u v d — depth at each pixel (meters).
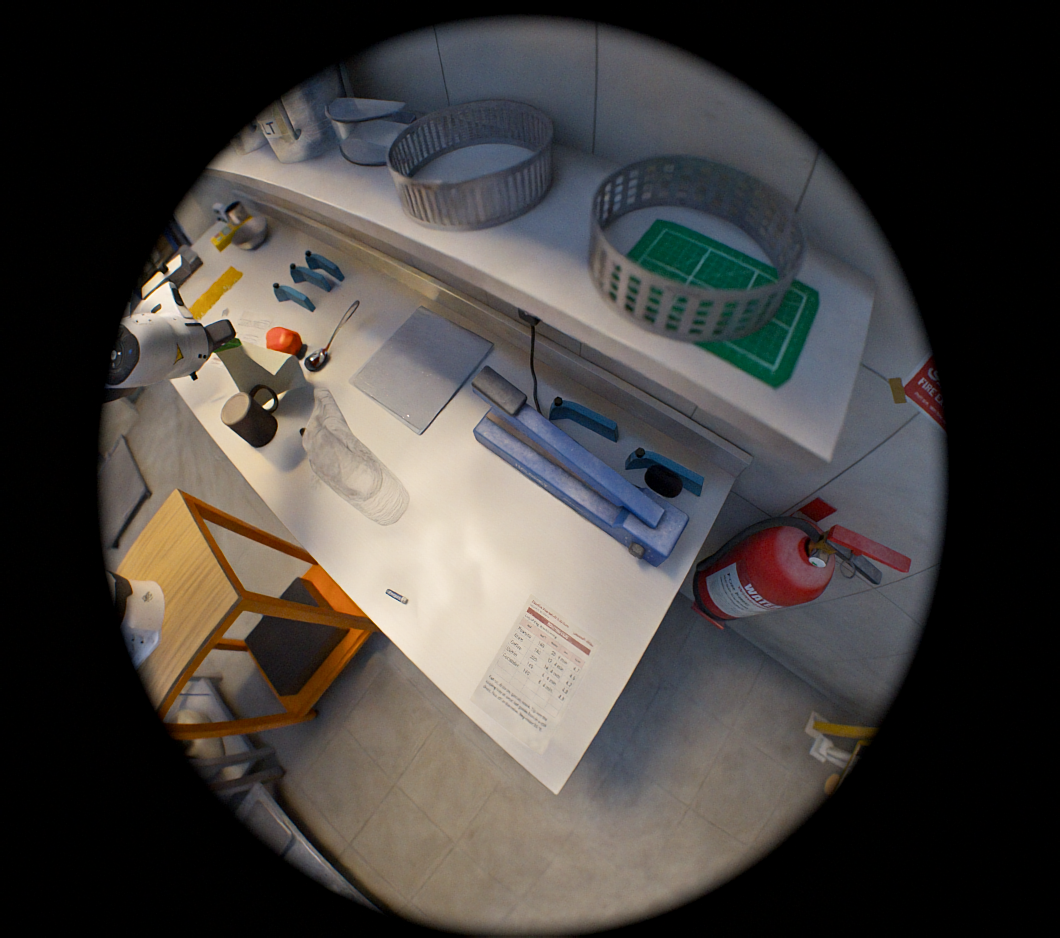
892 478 0.473
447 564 0.680
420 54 0.437
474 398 0.812
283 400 0.862
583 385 0.795
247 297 1.033
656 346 0.307
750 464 0.670
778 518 0.569
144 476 1.906
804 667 1.187
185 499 0.852
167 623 0.721
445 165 0.445
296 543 1.667
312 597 1.313
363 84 0.535
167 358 0.407
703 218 0.367
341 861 1.165
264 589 1.595
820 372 0.285
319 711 1.388
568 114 0.408
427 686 1.400
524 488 0.723
